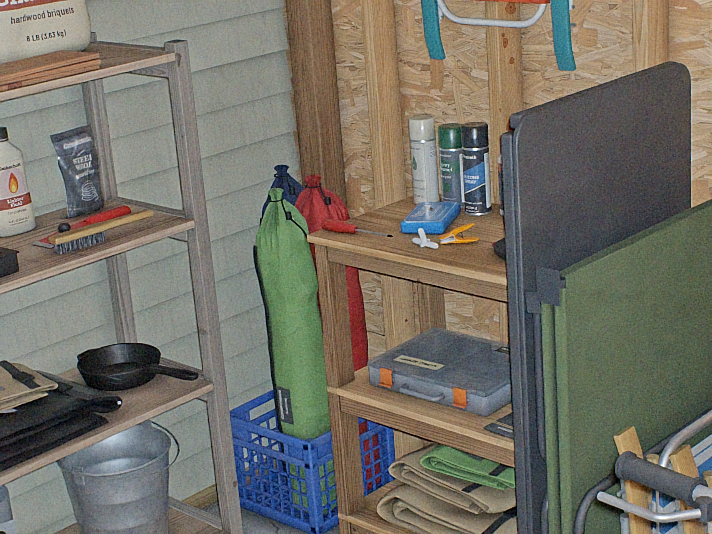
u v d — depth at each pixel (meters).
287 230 3.471
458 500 3.340
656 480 1.713
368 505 3.582
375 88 3.639
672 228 2.790
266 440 4.024
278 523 3.775
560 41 3.125
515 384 2.732
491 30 3.323
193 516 3.515
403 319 3.870
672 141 2.955
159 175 3.586
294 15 3.771
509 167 2.589
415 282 3.865
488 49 3.345
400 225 3.343
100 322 3.513
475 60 3.498
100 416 3.119
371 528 3.488
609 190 2.810
